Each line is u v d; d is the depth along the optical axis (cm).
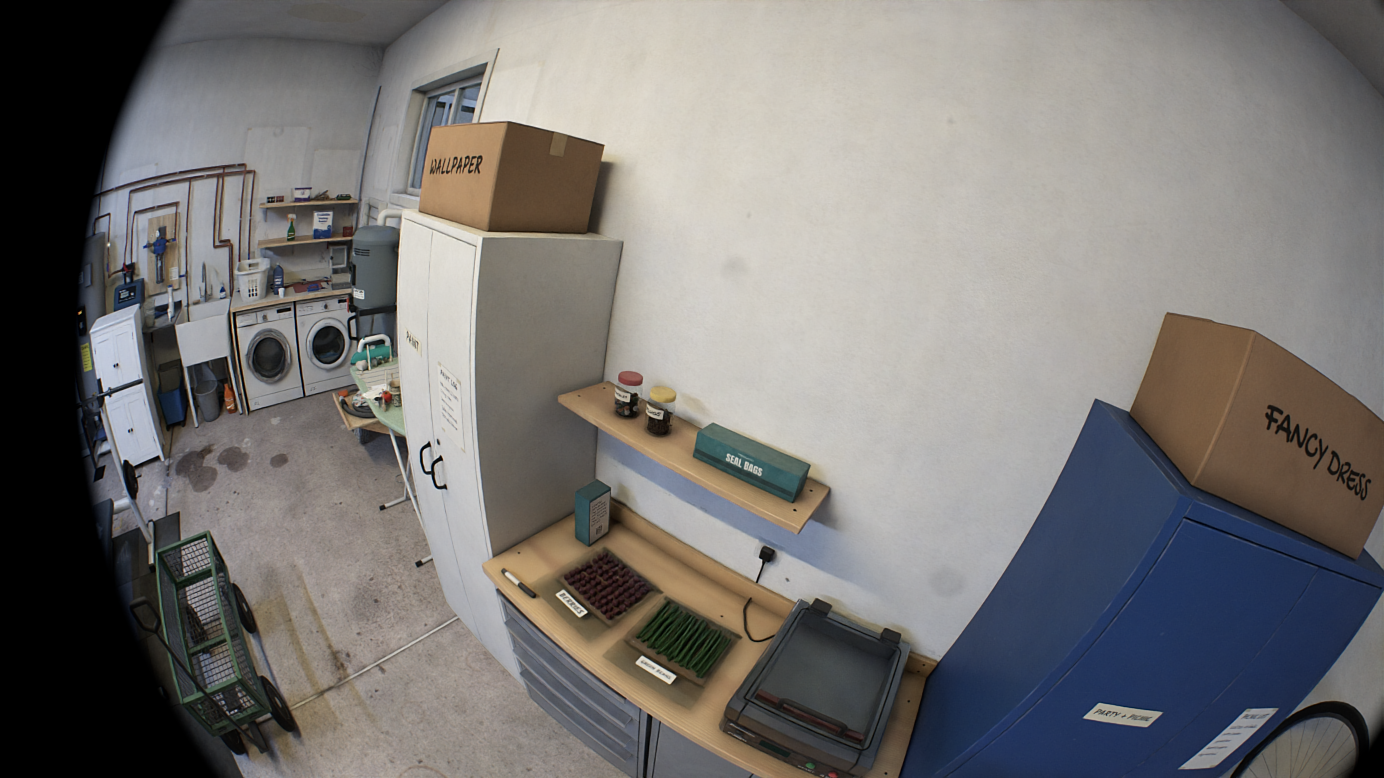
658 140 107.1
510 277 86.5
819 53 86.1
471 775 78.9
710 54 96.6
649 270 114.7
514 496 105.9
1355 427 21.4
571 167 99.4
